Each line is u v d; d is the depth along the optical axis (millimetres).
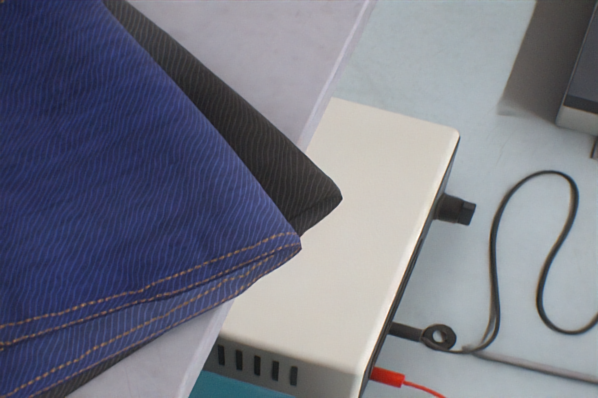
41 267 463
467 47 1070
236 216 471
